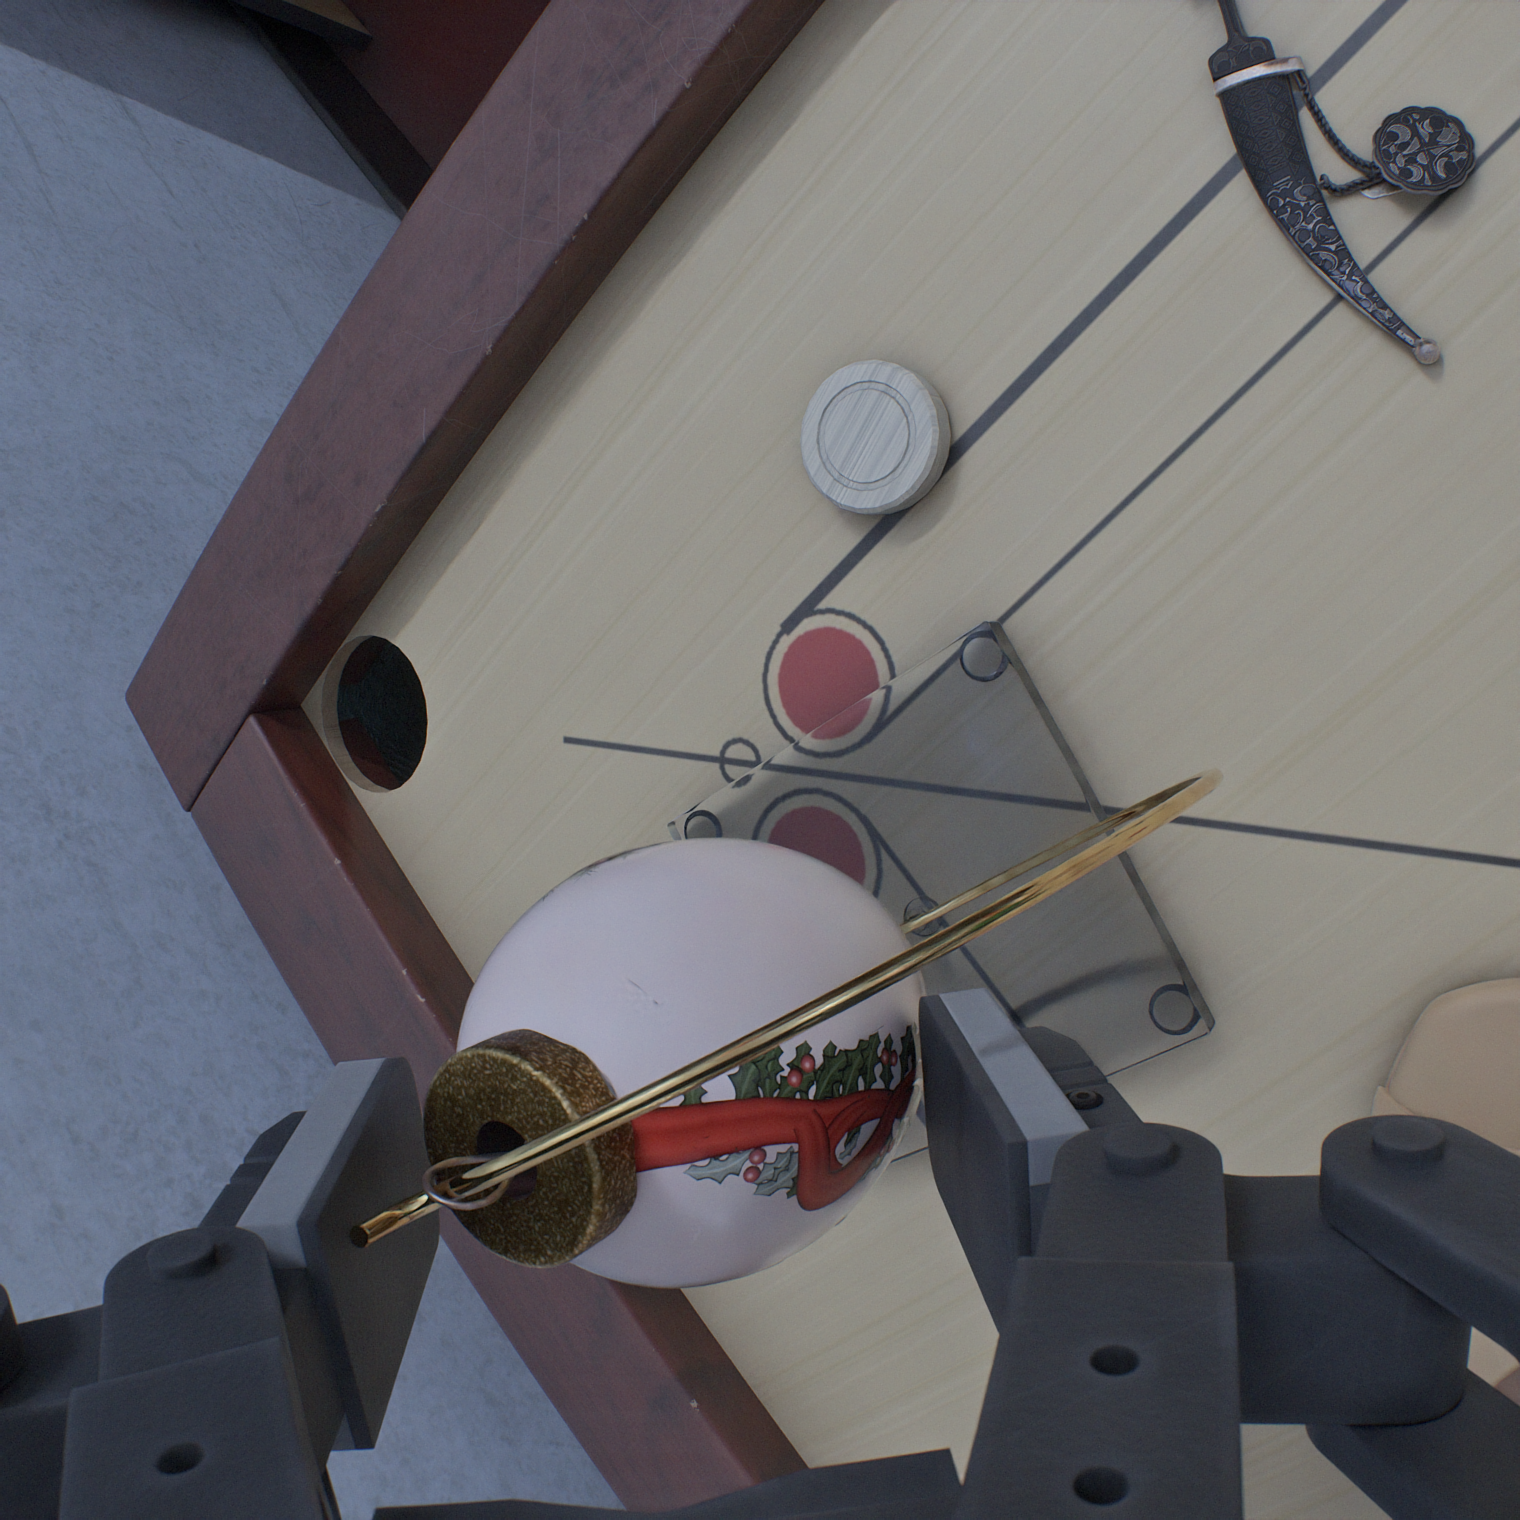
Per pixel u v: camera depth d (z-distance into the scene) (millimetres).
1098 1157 87
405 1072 125
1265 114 202
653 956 116
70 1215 341
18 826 414
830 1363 289
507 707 317
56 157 710
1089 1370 57
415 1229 120
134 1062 388
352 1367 93
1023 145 230
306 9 1038
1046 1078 103
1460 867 205
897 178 245
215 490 610
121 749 468
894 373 242
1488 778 201
